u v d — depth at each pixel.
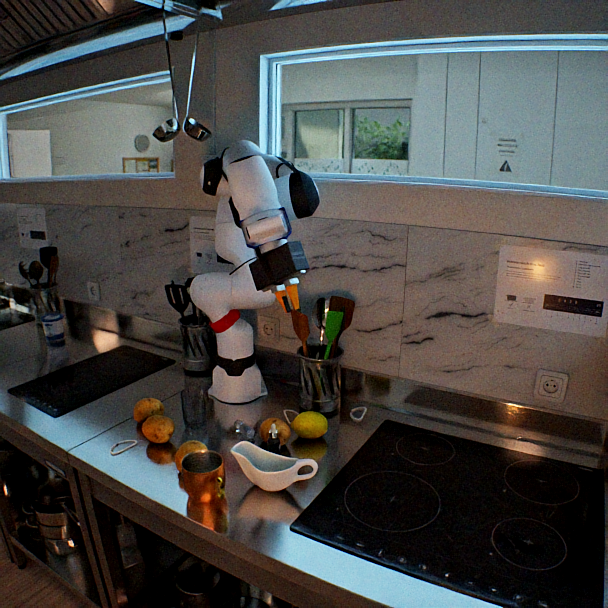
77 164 6.044
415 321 1.360
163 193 1.726
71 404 1.386
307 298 1.518
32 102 2.092
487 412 1.292
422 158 3.555
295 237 1.485
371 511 0.984
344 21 1.247
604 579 0.771
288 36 1.338
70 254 2.096
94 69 1.766
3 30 1.662
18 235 2.306
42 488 1.628
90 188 1.932
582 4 0.960
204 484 0.973
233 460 1.166
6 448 2.142
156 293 1.856
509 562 0.827
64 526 1.546
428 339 1.353
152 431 1.186
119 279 1.953
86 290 2.094
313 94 3.996
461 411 1.330
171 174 1.746
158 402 1.319
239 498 1.025
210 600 1.428
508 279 1.203
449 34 1.125
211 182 1.304
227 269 1.646
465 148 3.380
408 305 1.359
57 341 1.903
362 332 1.452
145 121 6.920
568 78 2.913
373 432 1.308
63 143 5.794
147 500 1.012
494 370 1.279
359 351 1.473
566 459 1.156
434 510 0.983
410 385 1.390
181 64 1.550
